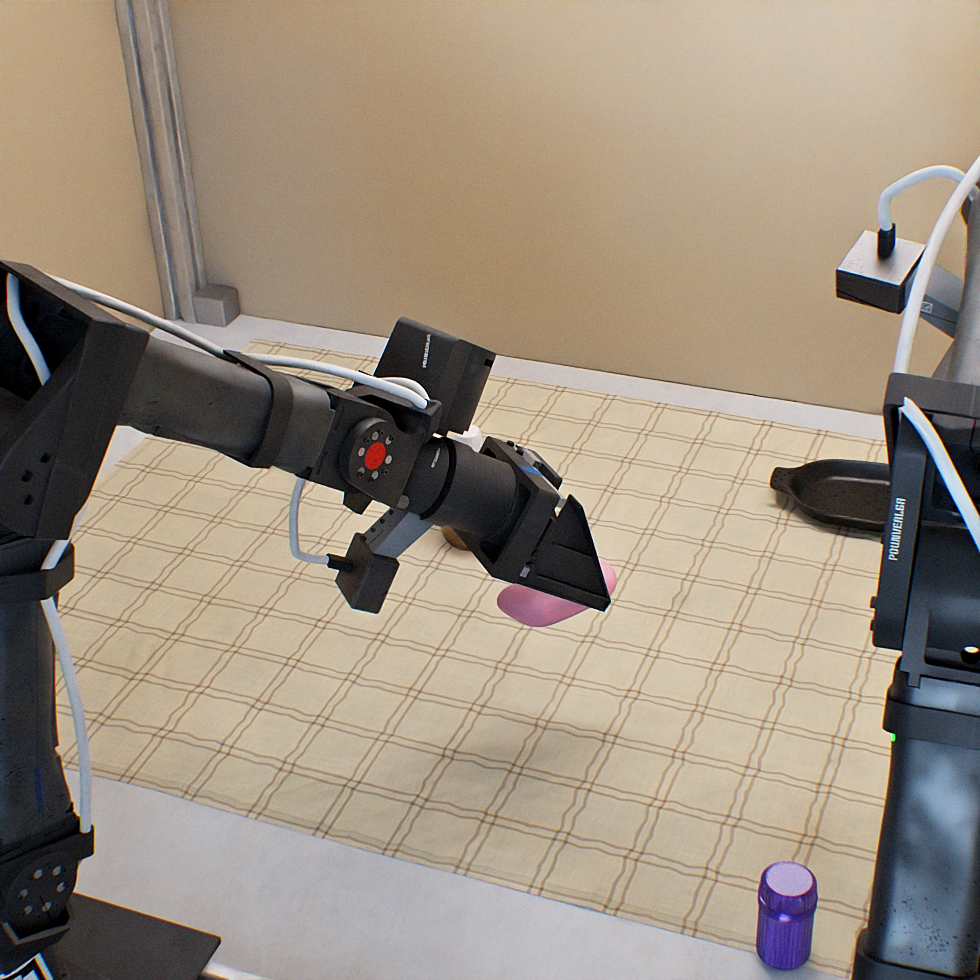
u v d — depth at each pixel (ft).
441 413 3.590
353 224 5.861
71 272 5.647
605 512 5.022
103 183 5.731
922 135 4.911
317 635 4.559
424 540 4.933
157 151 5.897
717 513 4.990
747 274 5.371
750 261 5.343
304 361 3.367
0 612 2.870
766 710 4.221
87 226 5.687
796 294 5.341
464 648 4.486
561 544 3.807
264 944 3.631
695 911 3.659
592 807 3.948
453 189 5.628
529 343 5.839
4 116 5.171
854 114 4.957
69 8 5.382
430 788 4.026
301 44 5.560
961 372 2.500
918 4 4.718
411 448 3.504
